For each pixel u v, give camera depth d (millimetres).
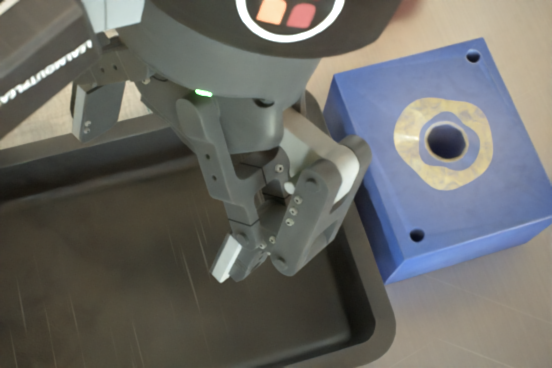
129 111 470
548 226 460
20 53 155
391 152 411
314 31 176
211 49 221
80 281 428
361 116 417
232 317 426
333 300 431
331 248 430
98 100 335
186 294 429
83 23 163
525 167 412
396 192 403
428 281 443
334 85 429
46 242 434
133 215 443
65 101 469
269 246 299
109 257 433
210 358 417
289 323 426
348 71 427
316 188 250
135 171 449
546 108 488
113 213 443
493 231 398
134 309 424
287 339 423
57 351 414
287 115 263
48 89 171
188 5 174
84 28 165
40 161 415
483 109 423
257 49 180
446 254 409
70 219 440
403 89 425
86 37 168
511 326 437
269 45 178
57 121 464
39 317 419
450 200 403
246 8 169
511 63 498
